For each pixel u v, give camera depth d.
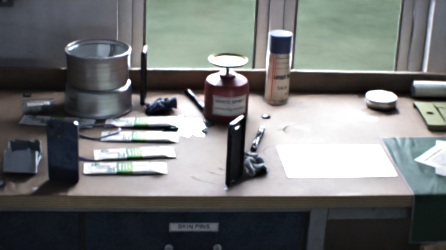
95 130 2.293
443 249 2.603
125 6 2.613
